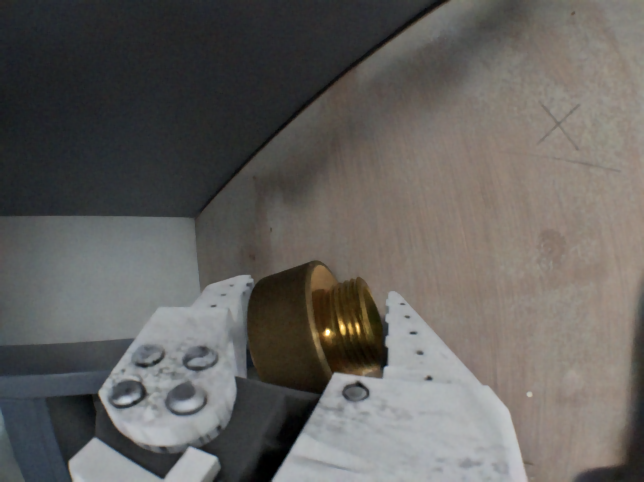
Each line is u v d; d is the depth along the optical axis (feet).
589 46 0.333
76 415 0.789
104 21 0.453
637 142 0.302
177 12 0.515
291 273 0.318
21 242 1.280
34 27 0.353
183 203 1.798
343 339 0.289
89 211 1.552
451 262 0.625
